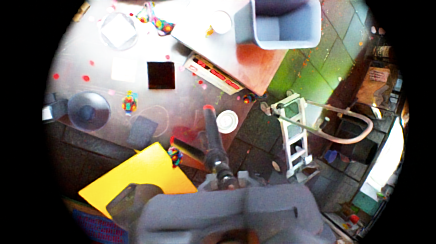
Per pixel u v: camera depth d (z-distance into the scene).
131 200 0.496
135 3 0.419
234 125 0.665
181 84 0.548
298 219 0.146
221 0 0.402
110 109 0.462
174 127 0.582
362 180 1.848
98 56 0.423
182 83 0.548
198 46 0.416
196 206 0.176
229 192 0.192
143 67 0.484
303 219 0.145
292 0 0.356
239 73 0.487
